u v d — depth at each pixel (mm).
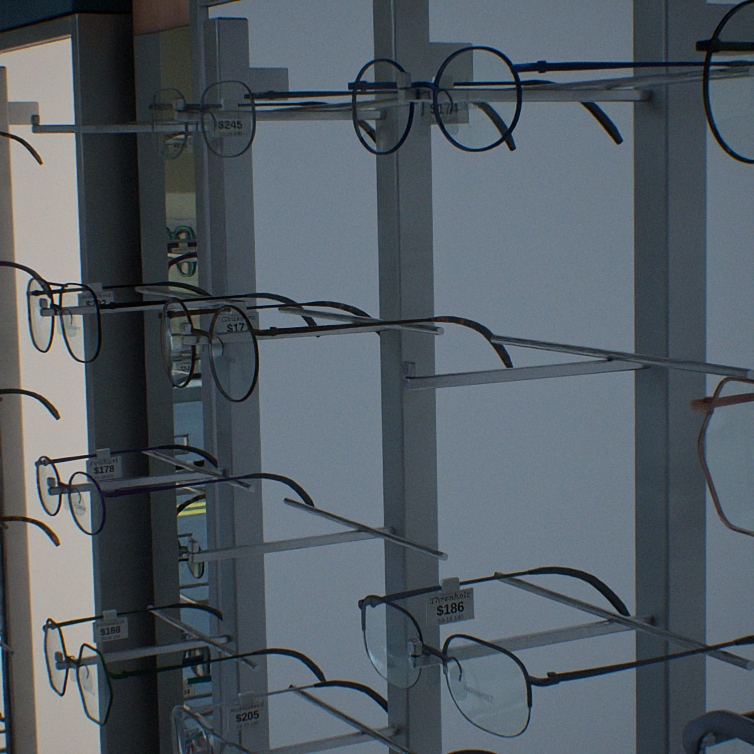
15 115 1523
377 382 1030
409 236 897
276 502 1165
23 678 1570
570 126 841
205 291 1168
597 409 839
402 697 926
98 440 1454
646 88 707
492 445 924
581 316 845
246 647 1119
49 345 1067
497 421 918
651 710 736
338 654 1102
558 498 874
